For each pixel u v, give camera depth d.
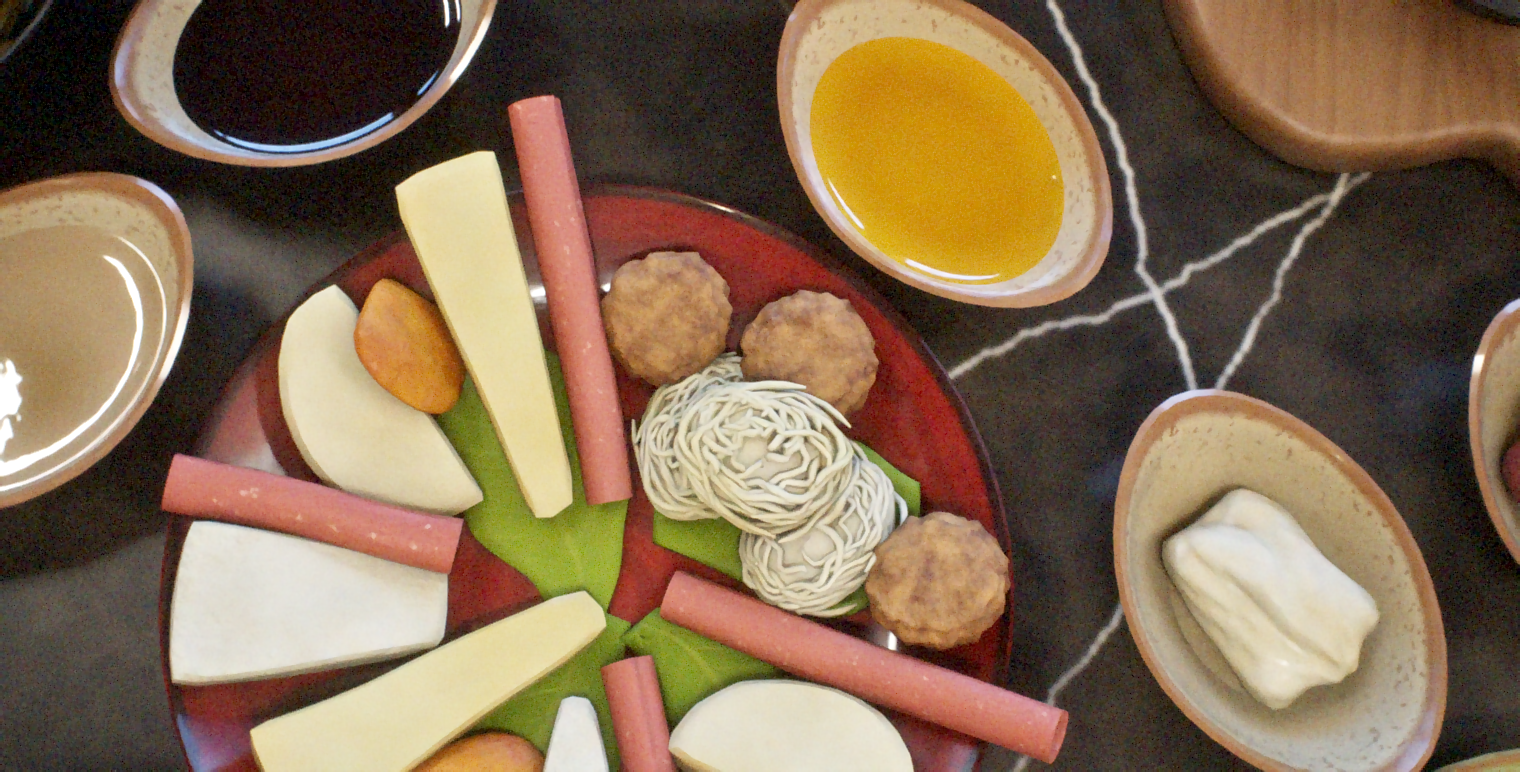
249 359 0.488
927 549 0.473
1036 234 0.519
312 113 0.518
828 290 0.507
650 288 0.494
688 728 0.475
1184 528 0.508
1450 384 0.533
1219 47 0.538
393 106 0.519
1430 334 0.537
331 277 0.496
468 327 0.491
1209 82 0.546
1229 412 0.493
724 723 0.474
